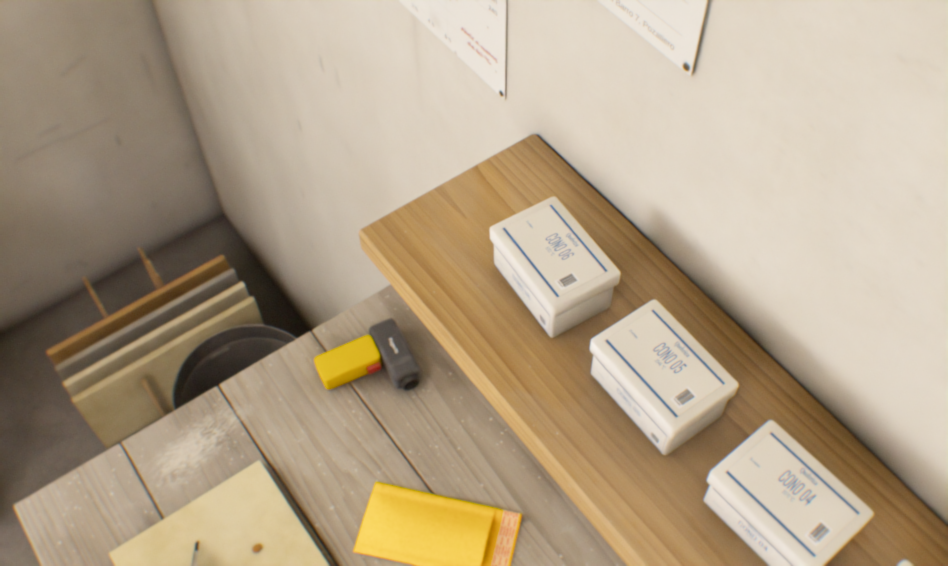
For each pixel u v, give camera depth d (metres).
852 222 0.632
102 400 2.174
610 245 0.855
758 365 0.782
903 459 0.710
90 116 2.261
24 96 2.116
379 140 1.330
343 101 1.375
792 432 0.746
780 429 0.693
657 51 0.716
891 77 0.545
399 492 1.323
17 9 1.970
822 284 0.690
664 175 0.791
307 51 1.399
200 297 2.308
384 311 1.502
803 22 0.581
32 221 2.357
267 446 1.369
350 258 1.790
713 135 0.711
